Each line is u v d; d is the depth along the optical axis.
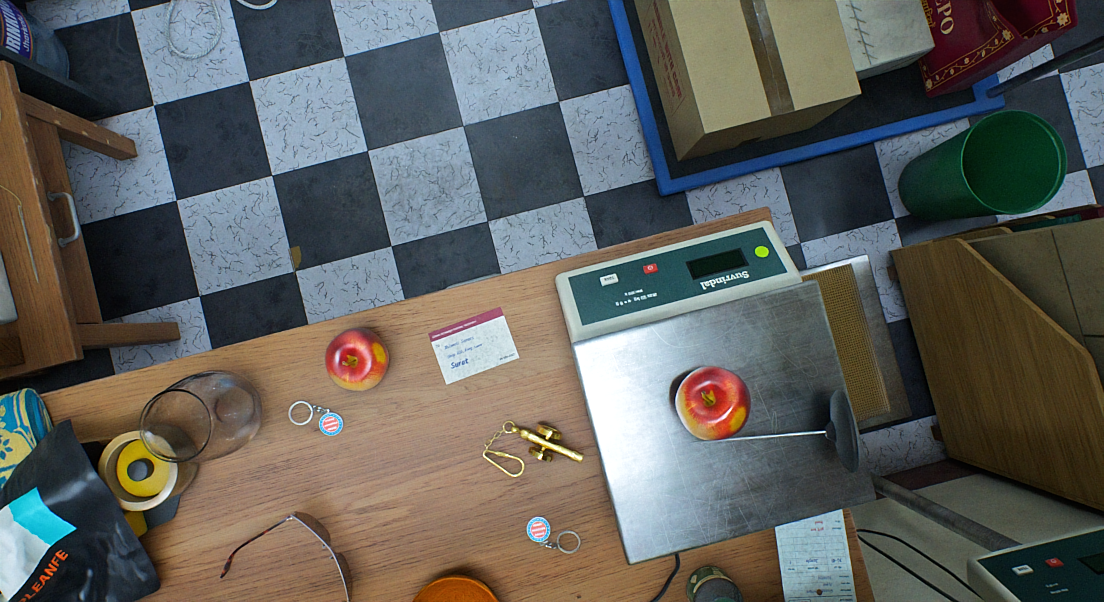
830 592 0.785
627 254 0.840
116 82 1.640
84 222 1.628
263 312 1.619
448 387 0.835
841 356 1.516
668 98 1.436
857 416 1.512
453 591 0.816
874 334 1.526
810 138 1.496
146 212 1.628
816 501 0.715
